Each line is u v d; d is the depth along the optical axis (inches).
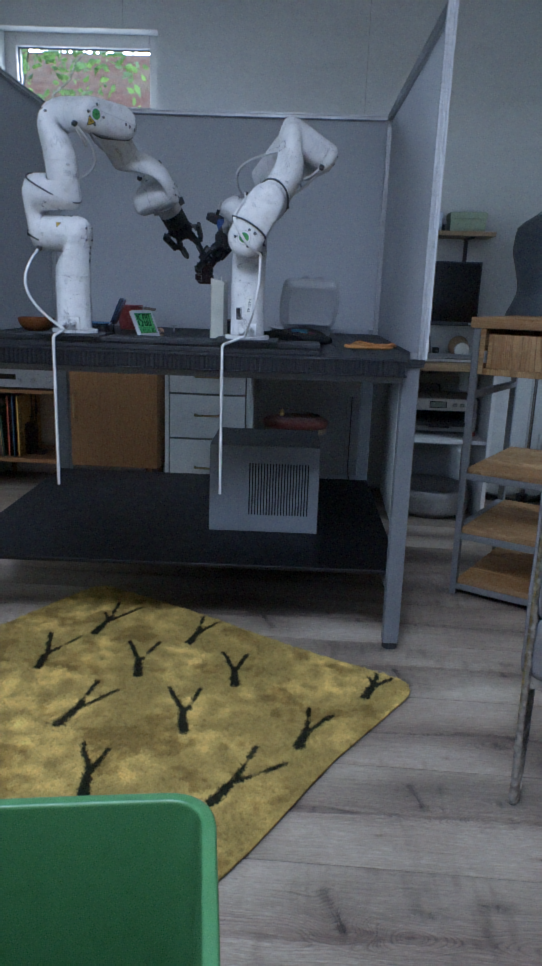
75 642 90.51
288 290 110.63
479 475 104.88
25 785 64.74
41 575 112.08
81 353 83.25
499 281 156.82
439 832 61.45
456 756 71.53
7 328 111.48
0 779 65.29
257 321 84.93
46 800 33.28
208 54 150.16
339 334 129.30
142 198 90.81
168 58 150.80
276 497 104.02
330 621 99.63
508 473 102.63
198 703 78.02
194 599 105.19
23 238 116.75
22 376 152.83
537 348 97.45
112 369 85.14
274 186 78.74
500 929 52.49
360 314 131.62
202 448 143.64
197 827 32.89
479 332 101.21
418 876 56.81
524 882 56.70
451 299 152.24
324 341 102.25
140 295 132.01
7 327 111.47
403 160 108.19
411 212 98.24
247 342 83.46
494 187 152.59
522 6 144.84
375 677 84.64
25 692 79.28
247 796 64.26
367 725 75.17
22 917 34.02
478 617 102.55
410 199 99.65
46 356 83.56
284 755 70.02
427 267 81.04
